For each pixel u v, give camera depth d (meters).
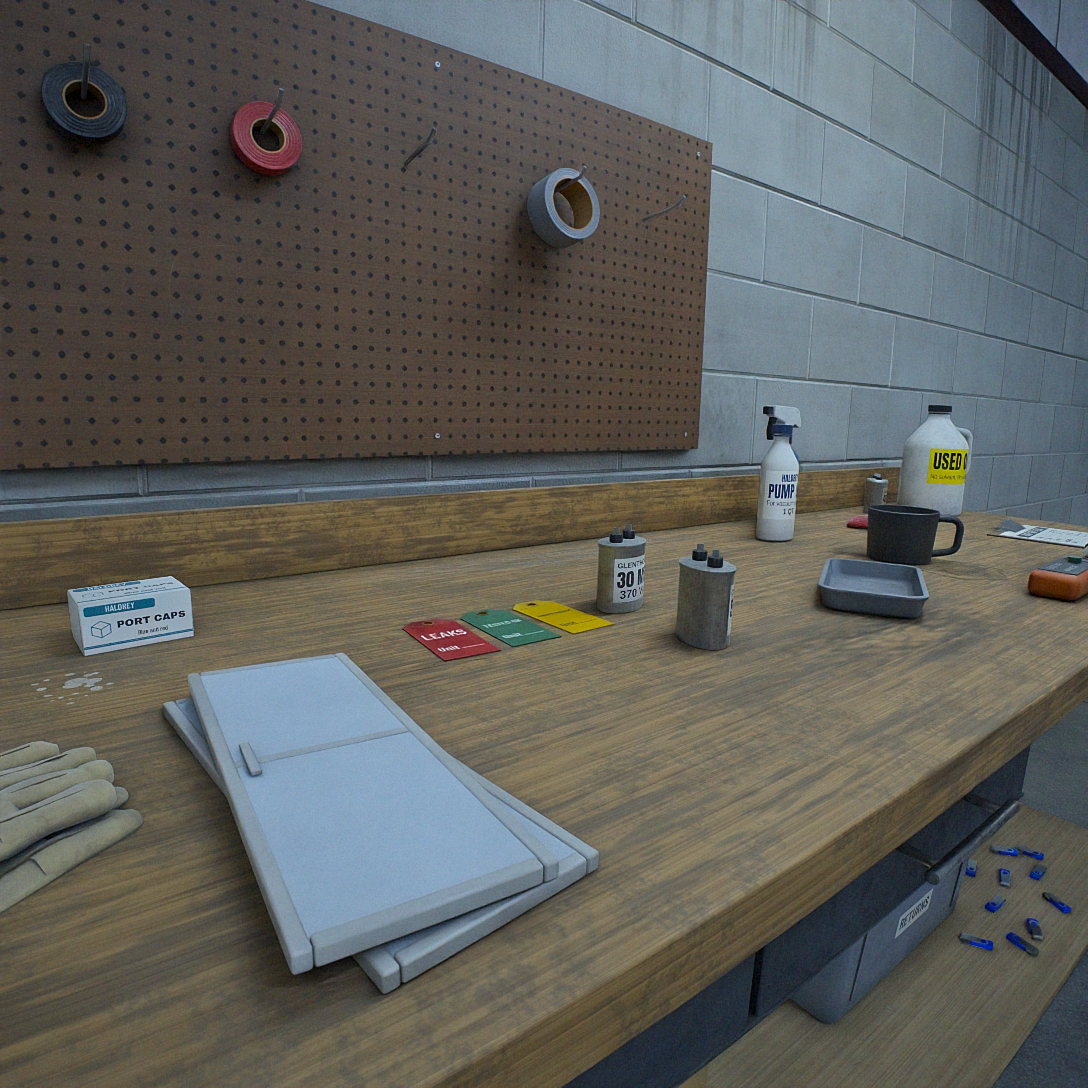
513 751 0.476
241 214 0.850
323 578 0.940
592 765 0.459
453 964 0.287
